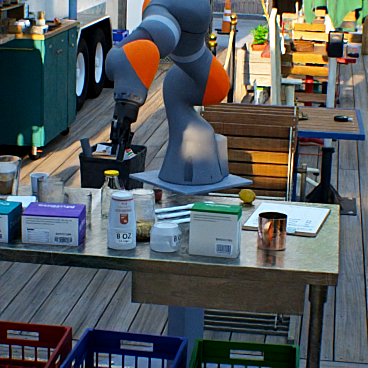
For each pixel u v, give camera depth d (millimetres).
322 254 3044
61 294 5145
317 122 5561
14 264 5546
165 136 8710
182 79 3970
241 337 4697
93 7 11069
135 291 3119
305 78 8835
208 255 3001
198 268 2947
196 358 3590
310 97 7949
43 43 7529
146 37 3471
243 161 4874
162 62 12671
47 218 3040
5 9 7604
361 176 7604
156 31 3468
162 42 3480
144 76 3347
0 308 4939
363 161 8061
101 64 10471
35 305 4992
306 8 6492
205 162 4034
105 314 4913
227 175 4166
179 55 3811
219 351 3600
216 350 3600
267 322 4854
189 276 3084
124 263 2975
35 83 7604
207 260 2965
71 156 7934
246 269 2928
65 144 8319
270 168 4801
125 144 3377
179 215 3369
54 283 5289
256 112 4822
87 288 5236
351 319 4935
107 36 10599
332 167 7842
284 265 2942
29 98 7636
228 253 2988
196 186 4008
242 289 3071
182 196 3605
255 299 3072
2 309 4928
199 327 4261
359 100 10653
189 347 4250
